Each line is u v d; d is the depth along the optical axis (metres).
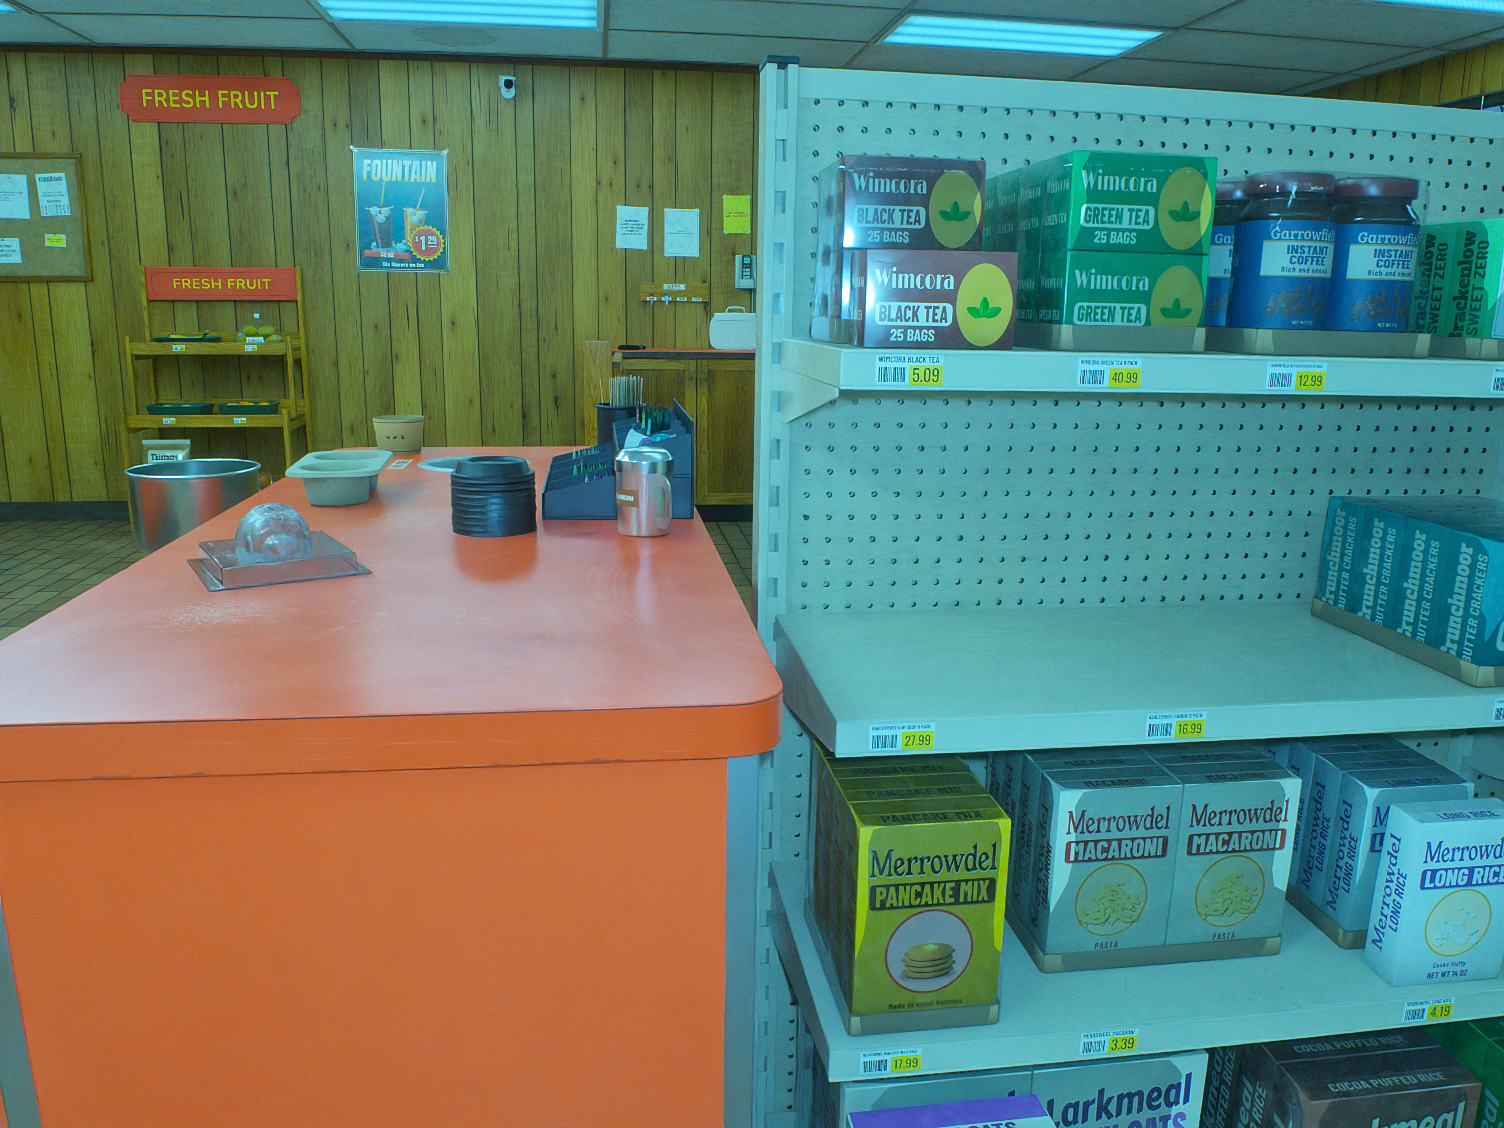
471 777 0.765
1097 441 1.261
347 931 0.779
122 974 0.763
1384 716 0.997
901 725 0.931
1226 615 1.261
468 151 5.629
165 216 5.499
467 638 0.891
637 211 5.808
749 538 5.572
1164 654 1.114
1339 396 1.289
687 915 0.812
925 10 4.558
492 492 1.264
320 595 1.013
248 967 0.775
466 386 5.895
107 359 5.614
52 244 5.441
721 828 0.800
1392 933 1.064
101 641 0.865
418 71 5.510
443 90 5.546
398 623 0.929
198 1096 0.793
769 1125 1.367
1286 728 0.985
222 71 5.384
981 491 1.255
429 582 1.066
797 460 1.218
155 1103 0.789
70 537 5.346
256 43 5.263
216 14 4.717
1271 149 1.211
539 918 0.797
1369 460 1.313
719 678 0.807
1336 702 0.983
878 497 1.240
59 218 5.420
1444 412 1.313
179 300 5.599
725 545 5.401
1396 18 4.424
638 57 5.552
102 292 5.538
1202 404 1.274
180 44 5.270
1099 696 0.990
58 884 0.742
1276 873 1.100
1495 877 1.049
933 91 1.146
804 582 1.270
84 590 4.380
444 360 5.849
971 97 1.153
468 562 1.150
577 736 0.748
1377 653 1.126
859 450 1.225
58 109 5.318
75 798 0.731
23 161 5.337
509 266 5.786
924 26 4.799
